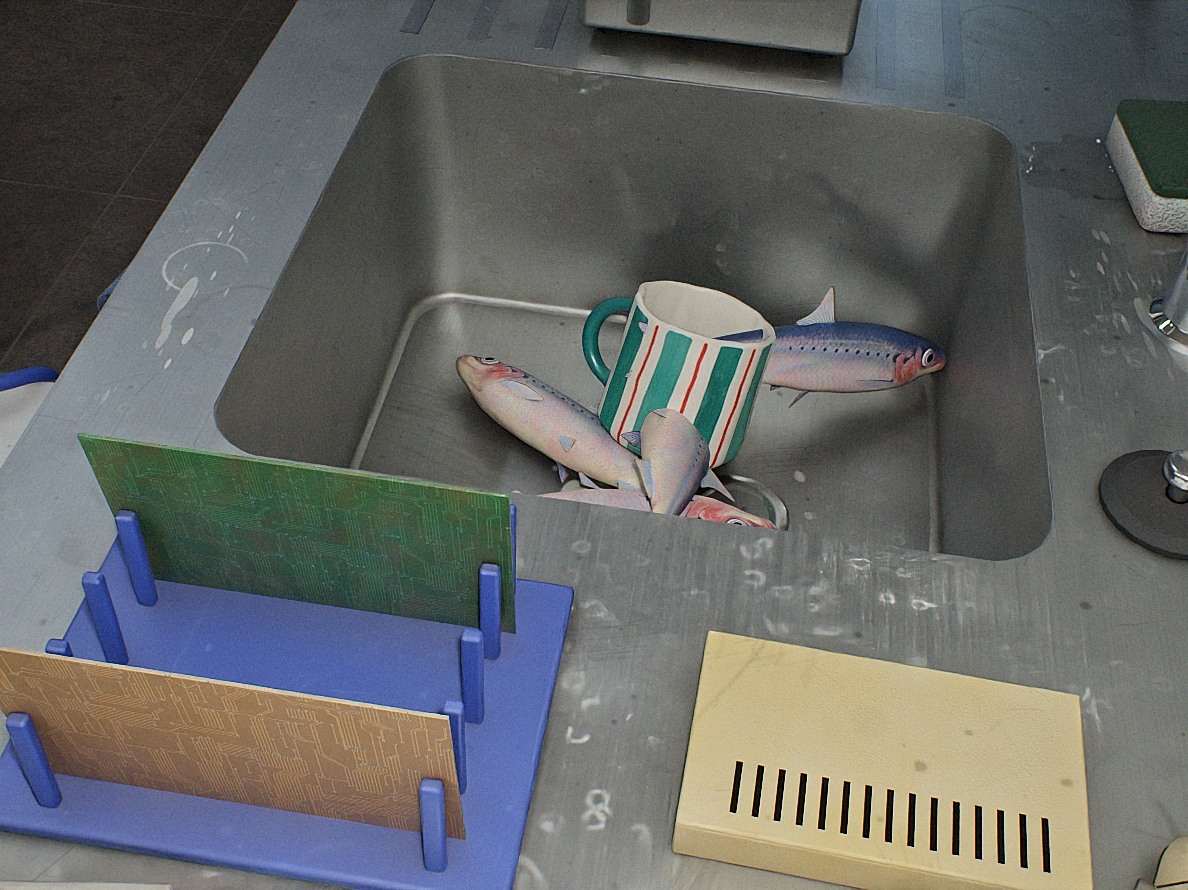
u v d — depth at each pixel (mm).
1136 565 643
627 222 1002
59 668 457
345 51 933
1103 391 726
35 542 625
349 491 523
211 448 670
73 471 656
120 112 2509
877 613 617
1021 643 608
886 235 978
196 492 541
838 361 945
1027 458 728
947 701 558
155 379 702
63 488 648
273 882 516
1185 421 713
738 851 522
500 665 579
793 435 976
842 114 923
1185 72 961
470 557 547
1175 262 807
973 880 506
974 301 932
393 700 564
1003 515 758
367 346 950
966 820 521
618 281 1037
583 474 894
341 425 909
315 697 445
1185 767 568
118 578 602
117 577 603
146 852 518
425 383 998
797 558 637
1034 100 927
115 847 519
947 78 941
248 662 575
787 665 568
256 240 785
